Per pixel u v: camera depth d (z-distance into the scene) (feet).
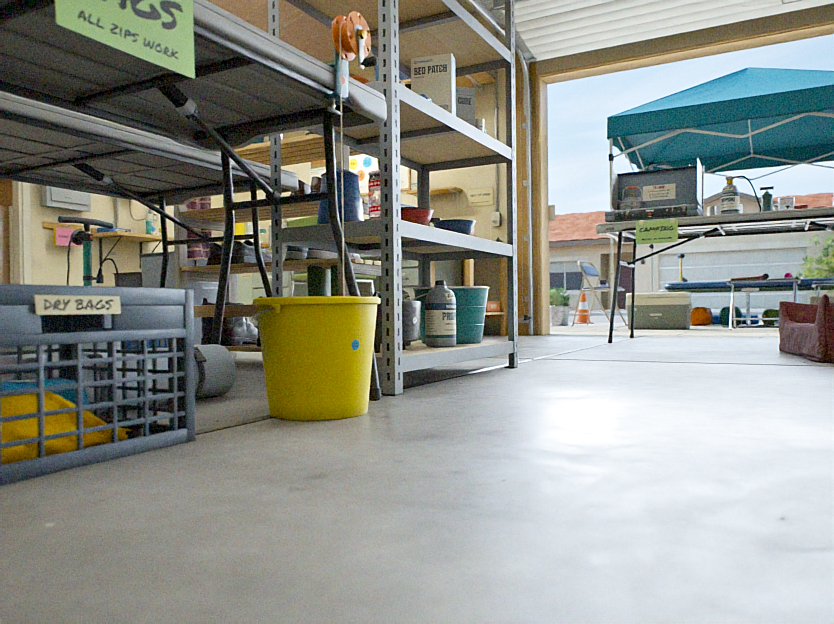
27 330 2.912
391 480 2.817
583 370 7.694
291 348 4.330
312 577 1.800
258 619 1.558
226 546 2.046
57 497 2.616
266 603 1.643
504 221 18.317
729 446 3.422
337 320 4.336
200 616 1.577
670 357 9.527
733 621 1.520
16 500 2.581
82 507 2.477
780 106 19.032
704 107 19.979
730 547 1.988
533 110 17.866
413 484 2.749
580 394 5.555
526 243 17.961
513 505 2.438
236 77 4.654
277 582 1.770
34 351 4.052
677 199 14.017
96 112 5.139
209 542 2.084
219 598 1.675
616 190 14.456
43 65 4.387
